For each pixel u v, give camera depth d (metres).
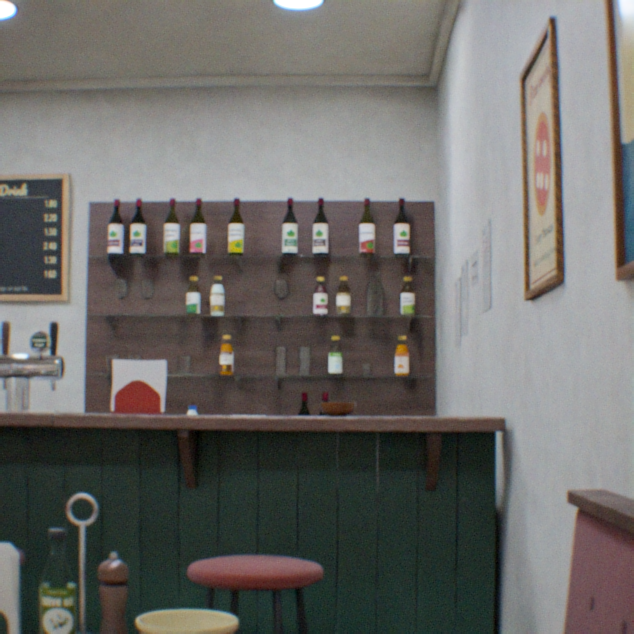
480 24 3.840
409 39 5.215
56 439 3.293
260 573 2.567
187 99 5.874
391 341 5.712
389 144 5.821
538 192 2.656
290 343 5.726
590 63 2.057
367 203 5.648
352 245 5.758
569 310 2.296
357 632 3.221
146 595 3.246
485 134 3.748
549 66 2.474
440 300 5.686
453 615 3.216
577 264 2.212
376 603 3.244
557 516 2.392
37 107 5.896
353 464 3.263
